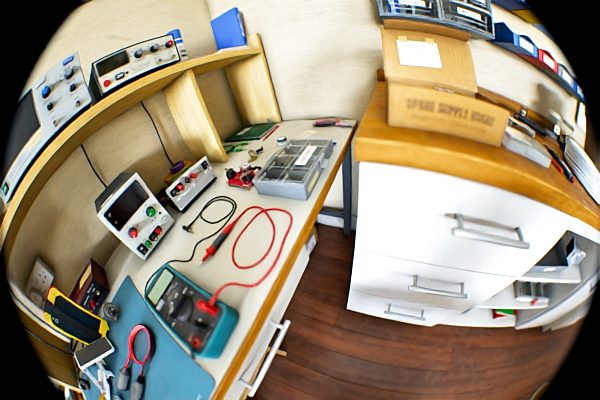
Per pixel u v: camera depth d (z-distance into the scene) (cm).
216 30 45.8
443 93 13.5
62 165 17.9
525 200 11.2
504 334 39.4
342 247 109.9
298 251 30.4
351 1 31.2
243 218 36.2
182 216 41.3
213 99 67.4
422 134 17.1
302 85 63.9
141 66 21.1
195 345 16.0
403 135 17.4
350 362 63.1
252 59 56.7
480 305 37.0
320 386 56.9
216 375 15.7
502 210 14.4
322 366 64.2
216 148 54.2
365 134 18.6
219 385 14.6
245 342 19.2
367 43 42.1
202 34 47.0
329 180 40.0
